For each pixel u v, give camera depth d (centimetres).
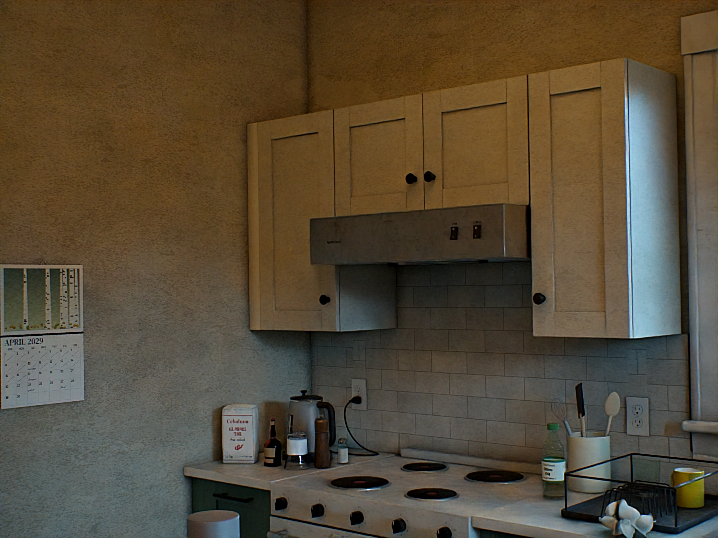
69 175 312.1
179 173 344.8
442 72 350.0
